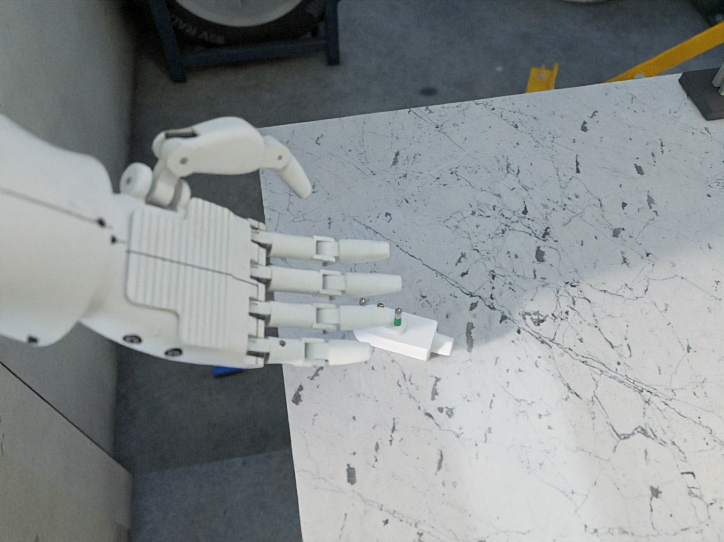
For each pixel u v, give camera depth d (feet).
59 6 4.152
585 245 1.633
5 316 0.704
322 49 5.886
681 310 1.521
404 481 1.294
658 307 1.526
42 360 3.125
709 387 1.407
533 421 1.365
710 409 1.378
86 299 0.729
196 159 0.909
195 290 0.915
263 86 5.891
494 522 1.248
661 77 2.009
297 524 3.682
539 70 5.490
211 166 0.930
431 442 1.340
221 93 5.839
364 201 1.723
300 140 1.859
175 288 0.889
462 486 1.288
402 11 6.549
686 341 1.473
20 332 0.759
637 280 1.571
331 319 1.125
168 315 0.878
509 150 1.830
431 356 1.455
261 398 4.128
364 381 1.421
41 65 3.683
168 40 5.524
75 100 4.197
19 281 0.653
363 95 5.810
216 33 5.693
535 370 1.434
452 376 1.427
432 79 5.932
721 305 1.528
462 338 1.481
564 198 1.724
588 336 1.482
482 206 1.710
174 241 0.900
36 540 2.539
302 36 6.320
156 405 4.106
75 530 2.920
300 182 1.068
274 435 3.986
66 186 0.687
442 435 1.349
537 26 6.387
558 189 1.743
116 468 3.585
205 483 3.819
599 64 6.040
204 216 0.955
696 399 1.391
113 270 0.785
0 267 0.625
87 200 0.710
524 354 1.457
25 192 0.638
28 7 3.614
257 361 1.033
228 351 0.969
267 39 5.832
